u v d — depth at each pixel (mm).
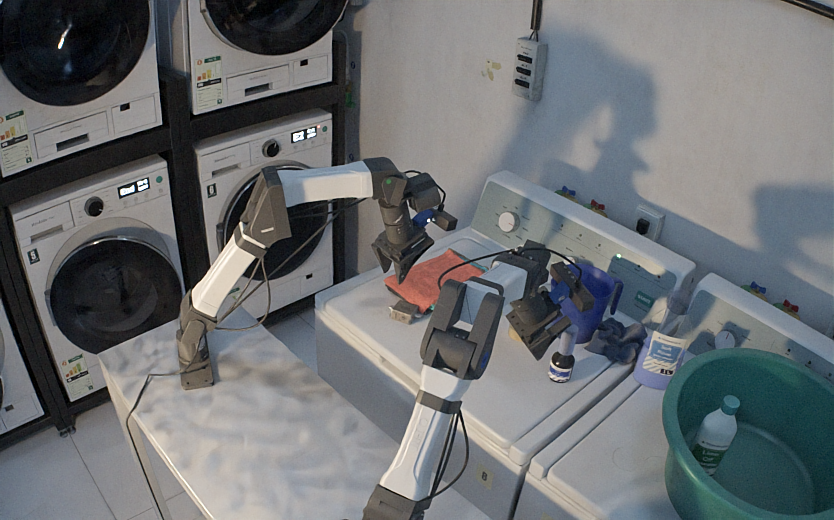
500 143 2255
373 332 1505
